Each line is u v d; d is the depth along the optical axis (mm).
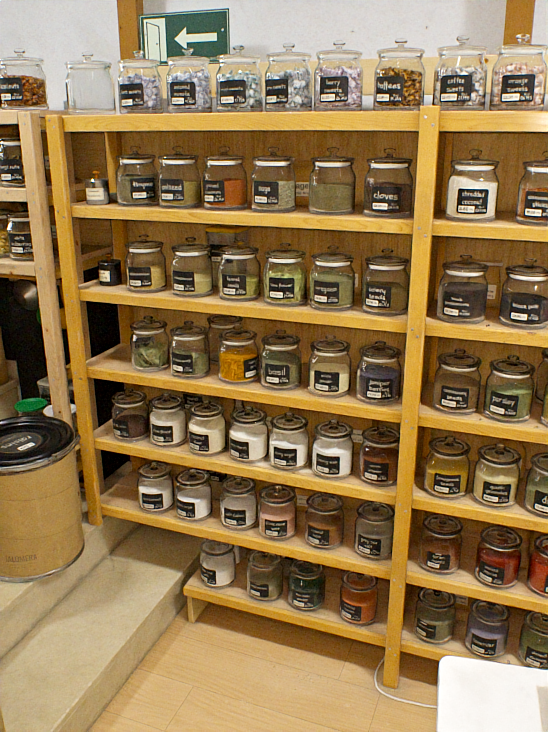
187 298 2029
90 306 2356
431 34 1843
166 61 2031
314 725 2026
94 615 2228
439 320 1792
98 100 2270
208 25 1950
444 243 1951
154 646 2342
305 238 2129
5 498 2006
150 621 2299
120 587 2365
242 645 2347
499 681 1118
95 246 2417
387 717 2052
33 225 2069
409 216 1783
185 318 2380
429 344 2029
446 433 2163
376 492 1980
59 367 2222
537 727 1029
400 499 1931
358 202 2033
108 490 2504
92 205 2064
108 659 2042
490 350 2029
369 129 1665
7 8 2284
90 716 2007
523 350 1994
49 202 2091
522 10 1655
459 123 1587
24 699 1894
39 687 1936
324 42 1951
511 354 2010
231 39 2045
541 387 2008
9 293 2664
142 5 2040
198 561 2613
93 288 2159
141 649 2261
